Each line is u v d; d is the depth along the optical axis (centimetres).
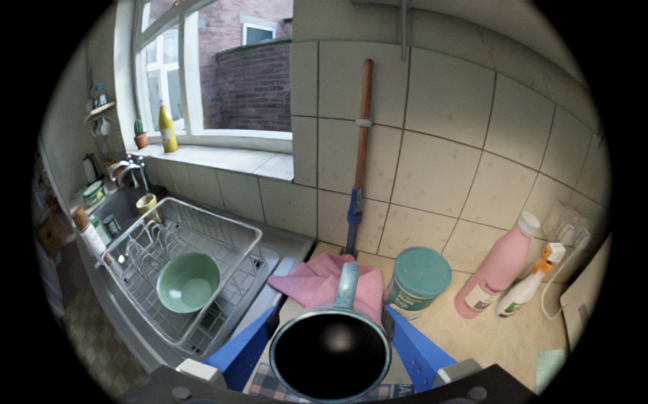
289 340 16.0
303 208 50.7
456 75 24.3
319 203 48.2
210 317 34.9
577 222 19.9
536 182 25.7
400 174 37.8
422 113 30.3
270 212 55.7
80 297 80.3
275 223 57.3
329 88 33.6
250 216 59.8
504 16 10.3
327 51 29.7
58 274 81.6
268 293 41.2
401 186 39.0
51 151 51.6
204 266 40.7
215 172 55.6
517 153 25.6
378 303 37.3
